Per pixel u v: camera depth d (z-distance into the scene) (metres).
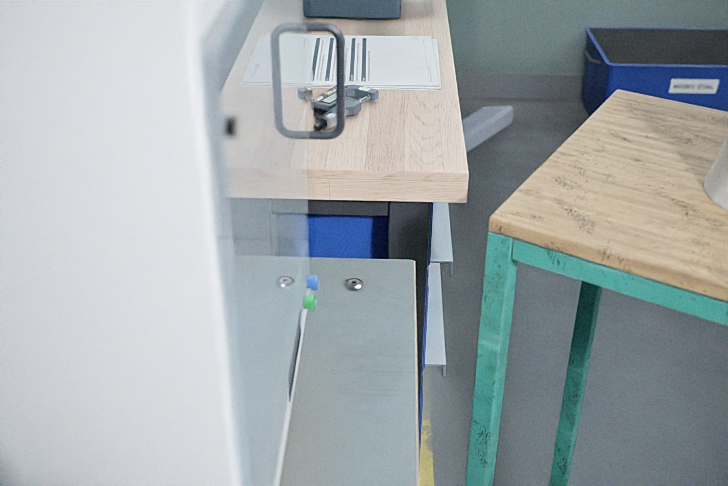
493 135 3.206
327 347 0.859
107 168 0.398
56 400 0.471
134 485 0.502
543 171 0.920
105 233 0.416
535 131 3.239
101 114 0.384
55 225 0.414
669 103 1.080
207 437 0.481
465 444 1.867
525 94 3.507
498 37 3.397
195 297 0.433
